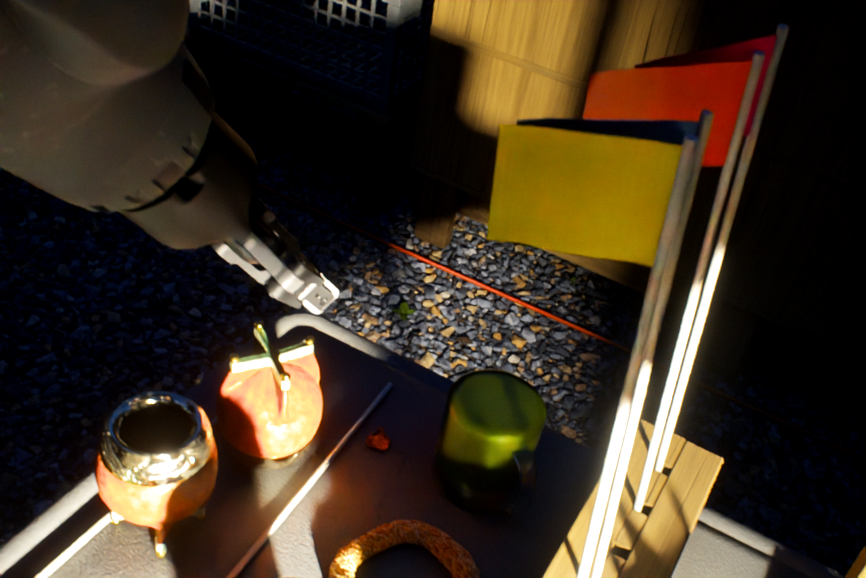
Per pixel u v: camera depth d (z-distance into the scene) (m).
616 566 0.719
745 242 2.003
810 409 2.166
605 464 0.551
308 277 0.566
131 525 0.787
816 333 2.022
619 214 0.462
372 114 2.323
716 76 0.529
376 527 0.820
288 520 0.813
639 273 2.244
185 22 0.426
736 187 0.626
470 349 2.173
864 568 0.738
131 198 0.485
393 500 0.845
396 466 0.876
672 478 0.797
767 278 2.017
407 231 2.492
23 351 1.965
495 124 2.159
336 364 0.970
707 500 1.911
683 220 0.489
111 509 0.734
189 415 0.741
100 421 1.837
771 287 2.023
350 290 2.266
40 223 2.293
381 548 0.792
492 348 2.184
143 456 0.698
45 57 0.377
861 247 1.890
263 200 2.510
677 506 0.773
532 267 2.458
